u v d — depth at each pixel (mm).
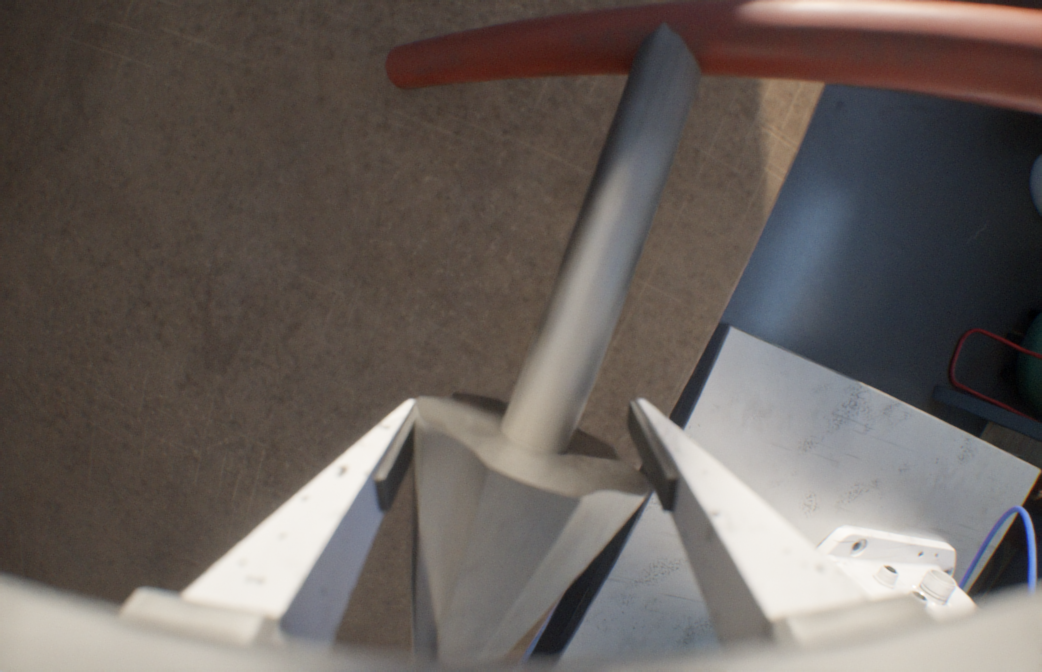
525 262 189
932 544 297
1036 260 1063
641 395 204
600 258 89
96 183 171
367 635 231
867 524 295
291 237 182
